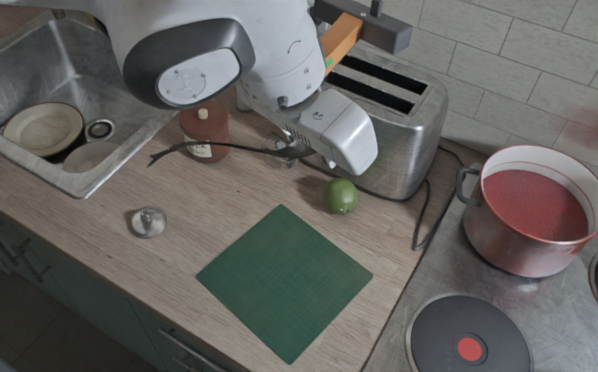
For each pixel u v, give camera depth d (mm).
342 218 935
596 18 749
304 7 444
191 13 398
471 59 904
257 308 821
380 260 882
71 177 986
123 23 416
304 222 925
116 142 1278
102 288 1131
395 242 904
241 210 944
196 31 400
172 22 399
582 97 843
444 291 840
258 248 890
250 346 786
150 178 989
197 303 829
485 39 864
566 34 787
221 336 795
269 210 945
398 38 543
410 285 846
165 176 992
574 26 773
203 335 796
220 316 816
